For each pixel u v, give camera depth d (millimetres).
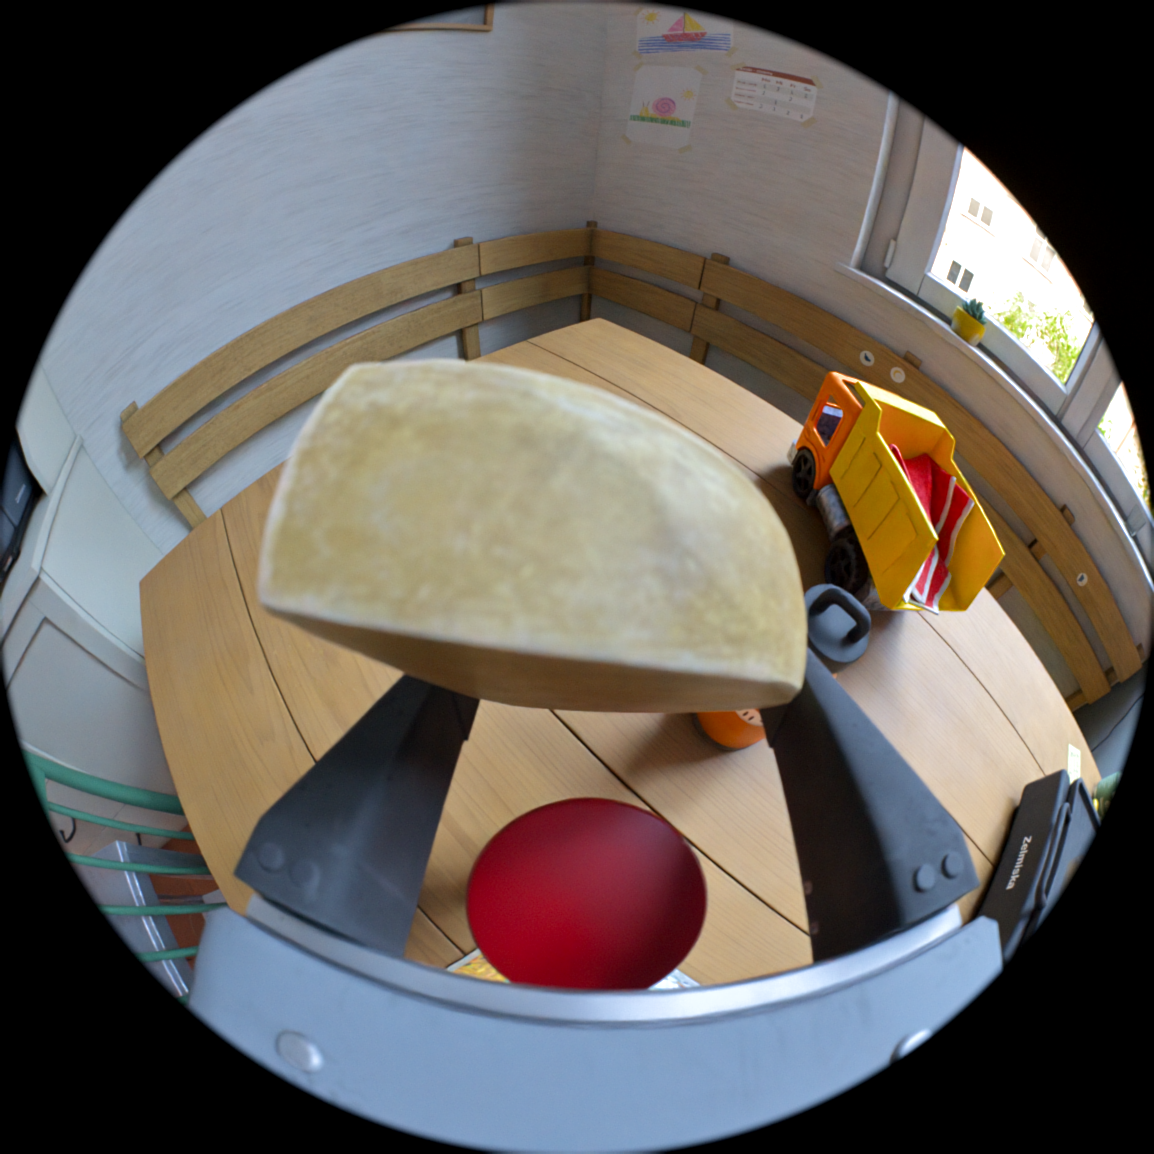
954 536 277
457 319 924
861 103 214
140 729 446
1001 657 327
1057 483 412
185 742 241
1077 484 357
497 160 637
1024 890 107
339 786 52
